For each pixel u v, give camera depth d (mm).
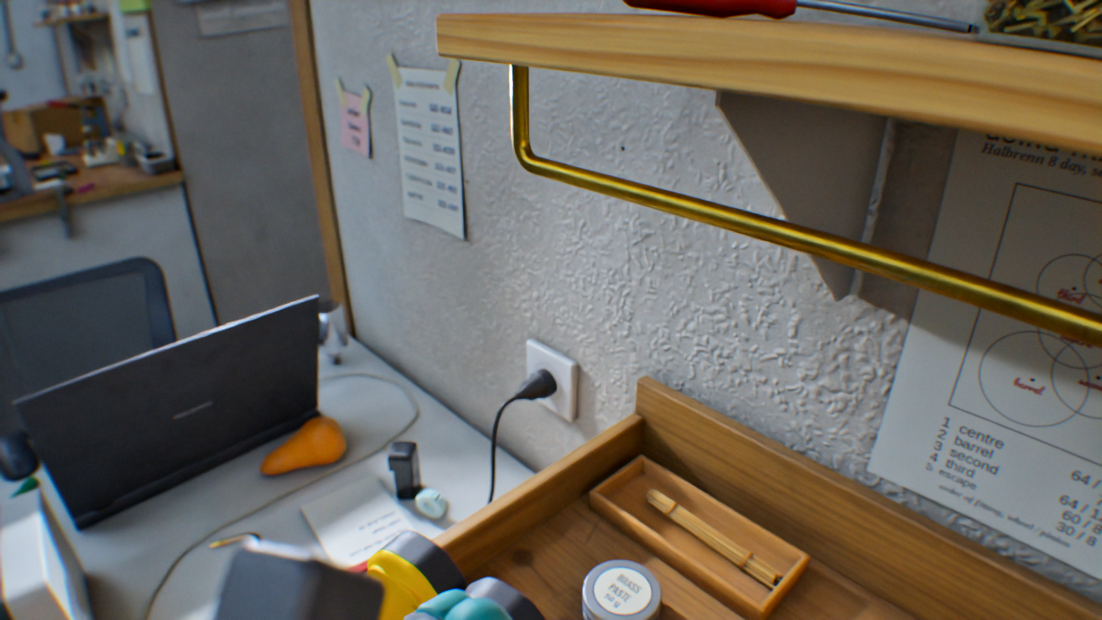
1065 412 385
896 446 480
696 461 616
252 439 898
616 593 484
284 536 761
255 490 831
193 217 1960
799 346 522
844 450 521
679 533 568
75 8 2103
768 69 201
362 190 1011
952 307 421
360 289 1141
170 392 730
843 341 492
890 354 467
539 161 328
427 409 1009
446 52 320
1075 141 147
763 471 559
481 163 759
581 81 603
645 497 609
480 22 294
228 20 1825
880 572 500
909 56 170
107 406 672
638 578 497
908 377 459
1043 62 147
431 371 1036
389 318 1089
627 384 694
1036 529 417
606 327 689
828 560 536
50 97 3784
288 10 1942
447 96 762
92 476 713
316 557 94
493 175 749
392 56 827
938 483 464
